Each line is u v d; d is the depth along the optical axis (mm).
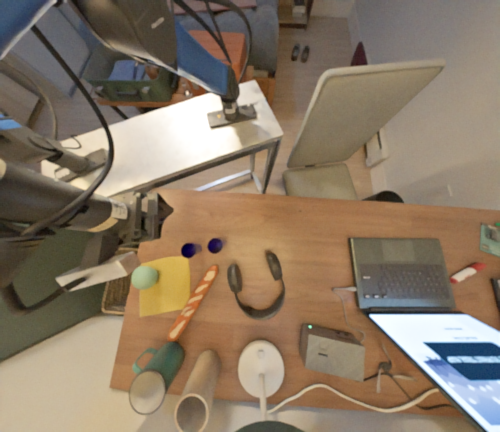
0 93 1156
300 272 375
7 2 74
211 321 351
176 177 441
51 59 1293
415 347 248
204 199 421
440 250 371
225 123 435
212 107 458
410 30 958
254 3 797
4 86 1172
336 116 443
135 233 183
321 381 323
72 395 312
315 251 387
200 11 800
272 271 310
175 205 417
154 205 220
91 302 582
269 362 315
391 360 330
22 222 110
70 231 500
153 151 424
